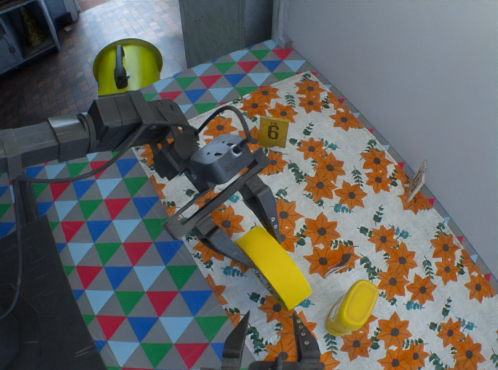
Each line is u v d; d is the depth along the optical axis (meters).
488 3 0.397
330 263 0.626
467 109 0.523
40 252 0.583
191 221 0.416
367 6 0.618
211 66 0.896
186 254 0.639
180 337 0.560
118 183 0.715
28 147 0.306
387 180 0.720
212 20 1.317
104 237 0.653
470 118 0.525
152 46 1.728
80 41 2.319
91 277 0.610
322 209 0.686
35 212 0.645
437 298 0.584
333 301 0.592
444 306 0.575
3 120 1.932
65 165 0.739
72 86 2.059
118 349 0.542
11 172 0.295
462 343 0.533
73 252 0.634
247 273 0.621
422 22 0.520
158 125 0.410
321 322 0.573
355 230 0.663
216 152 0.350
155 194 0.703
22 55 2.135
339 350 0.545
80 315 0.527
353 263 0.628
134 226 0.666
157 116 0.412
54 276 0.560
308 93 0.845
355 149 0.759
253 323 0.574
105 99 0.350
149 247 0.645
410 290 0.596
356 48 0.716
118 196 0.700
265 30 1.180
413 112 0.655
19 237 0.310
